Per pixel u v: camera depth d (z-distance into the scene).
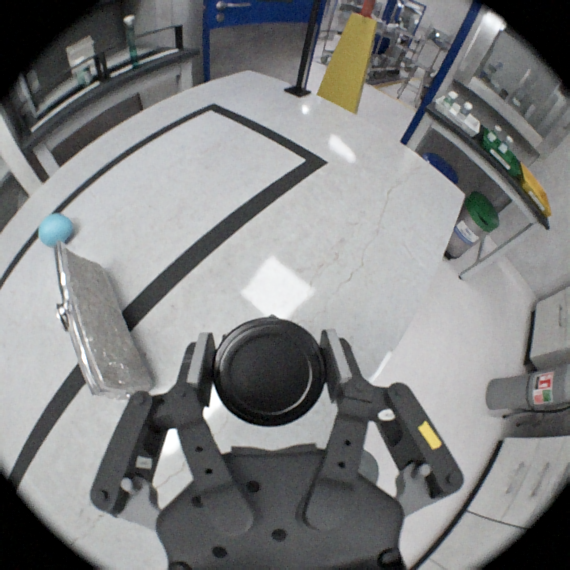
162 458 0.227
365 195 0.428
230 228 0.360
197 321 0.302
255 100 0.524
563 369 0.564
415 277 0.376
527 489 0.425
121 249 0.322
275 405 0.117
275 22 0.813
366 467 0.623
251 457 0.070
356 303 0.343
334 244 0.375
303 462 0.069
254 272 0.339
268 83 0.582
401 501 0.056
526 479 0.484
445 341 1.155
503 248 0.951
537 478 0.418
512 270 1.412
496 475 0.704
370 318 0.337
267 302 0.325
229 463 0.067
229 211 0.371
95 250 0.314
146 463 0.068
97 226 0.330
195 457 0.062
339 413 0.086
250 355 0.119
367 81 2.454
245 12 0.648
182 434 0.069
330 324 0.326
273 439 0.260
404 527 0.722
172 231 0.345
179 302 0.307
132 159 0.395
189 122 0.458
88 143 0.770
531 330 1.271
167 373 0.271
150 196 0.365
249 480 0.062
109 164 0.385
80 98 0.331
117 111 0.781
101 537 0.133
